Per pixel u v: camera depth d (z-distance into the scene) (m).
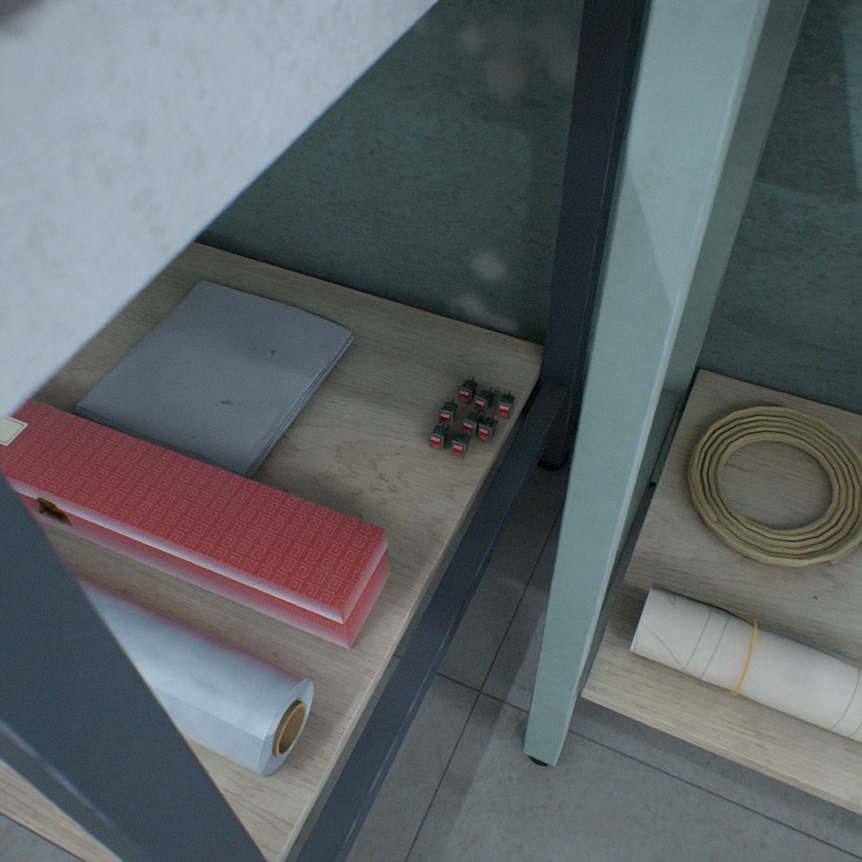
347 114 0.932
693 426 0.874
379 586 0.771
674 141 0.317
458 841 0.808
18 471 0.787
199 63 0.222
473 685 0.907
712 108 0.302
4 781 0.680
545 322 1.027
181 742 0.329
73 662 0.247
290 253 1.138
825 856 0.794
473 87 0.842
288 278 1.075
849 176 0.746
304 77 0.269
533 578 0.990
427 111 0.885
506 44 0.795
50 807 0.666
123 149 0.206
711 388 0.907
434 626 0.778
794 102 0.722
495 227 0.956
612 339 0.400
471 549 0.830
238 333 0.967
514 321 1.048
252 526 0.742
